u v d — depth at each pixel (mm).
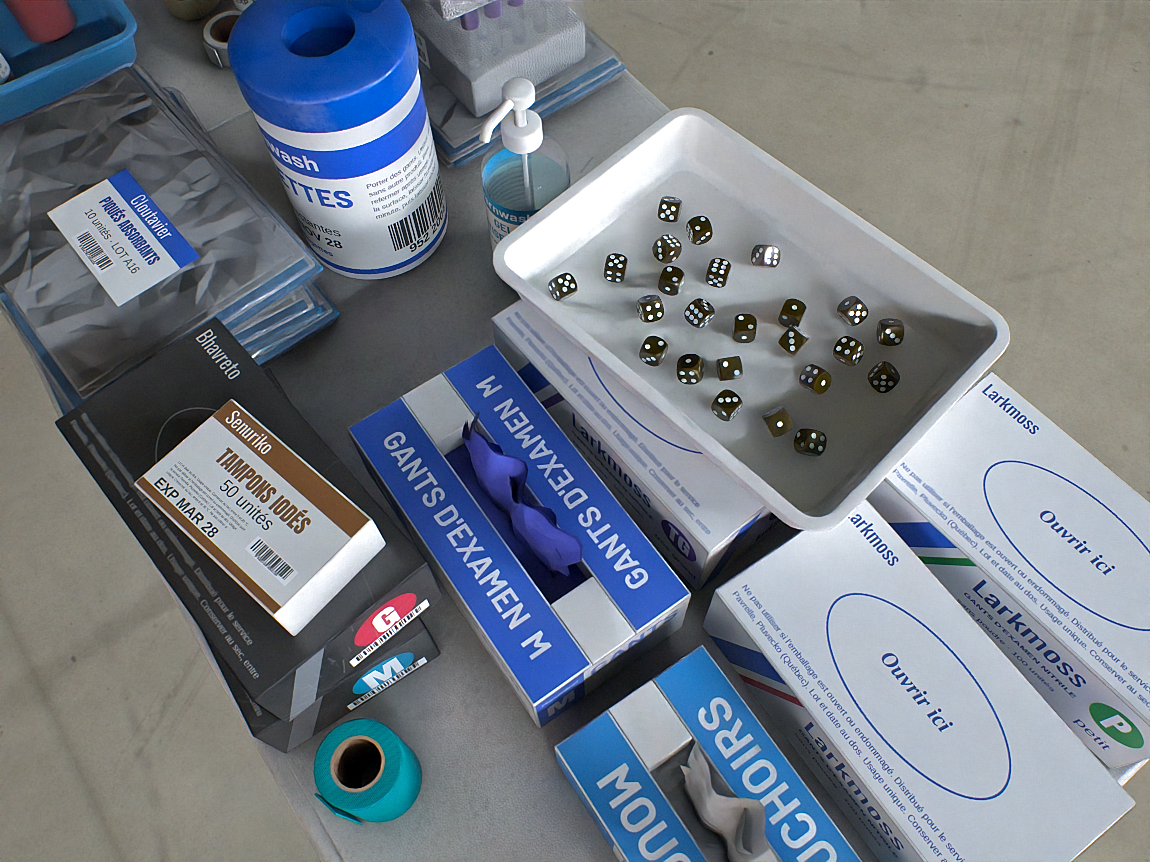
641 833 558
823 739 575
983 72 1965
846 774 572
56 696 1398
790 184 710
